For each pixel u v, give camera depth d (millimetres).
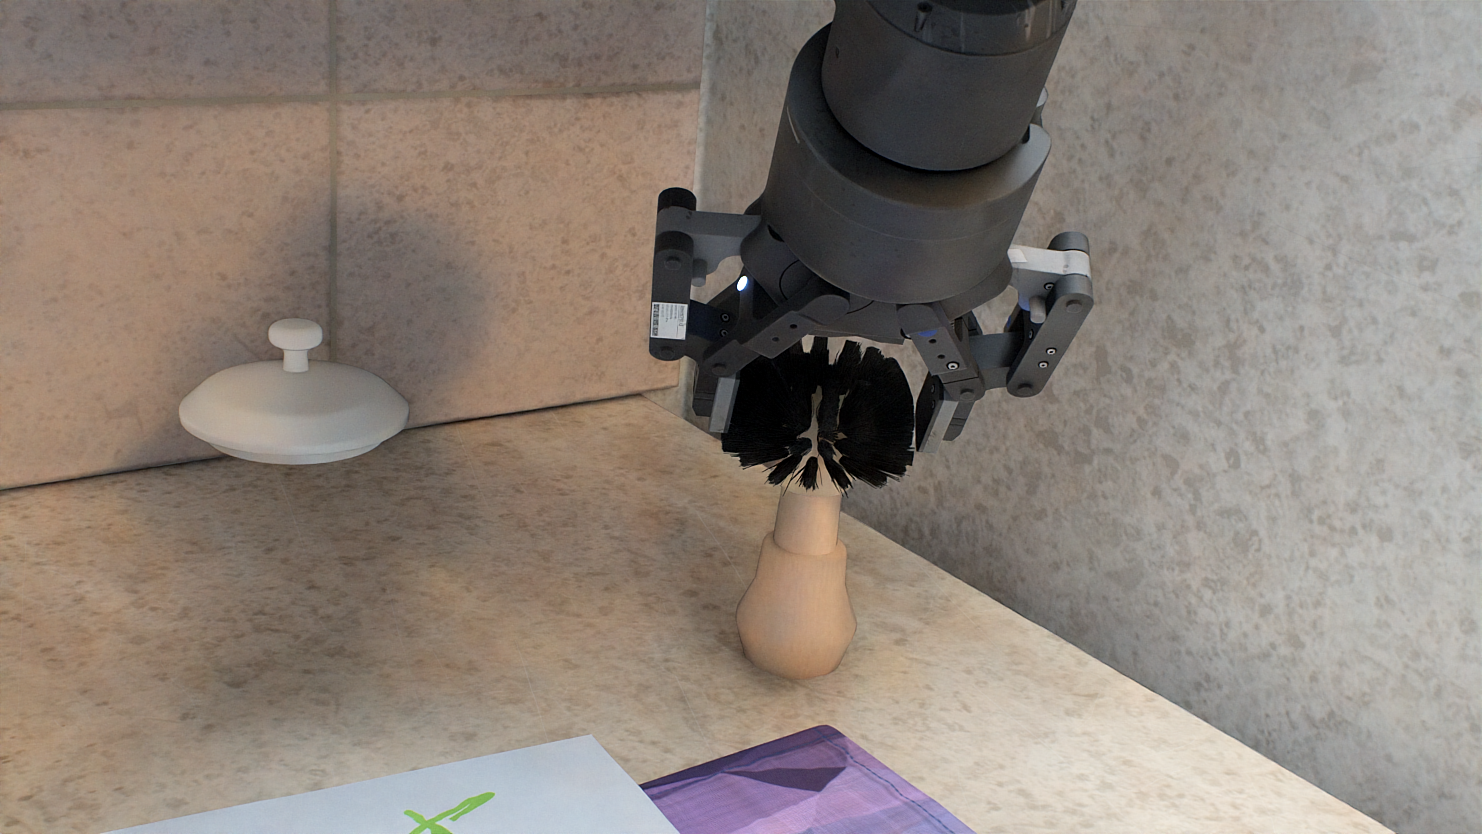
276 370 680
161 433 778
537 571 717
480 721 603
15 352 730
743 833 550
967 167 469
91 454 763
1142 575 703
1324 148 607
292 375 676
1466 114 563
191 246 758
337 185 789
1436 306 581
